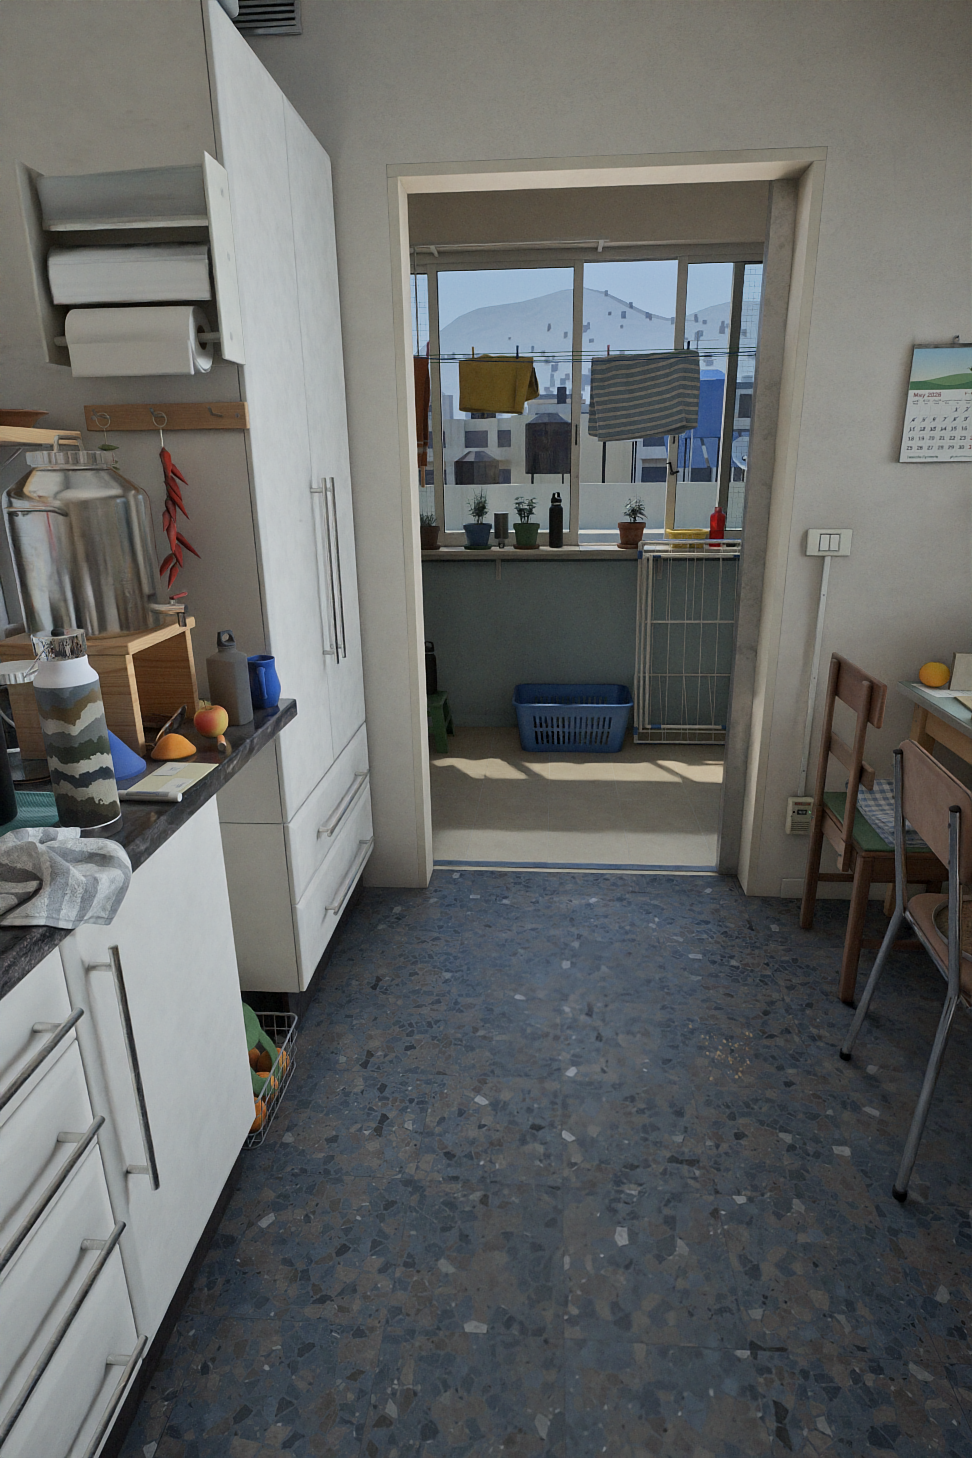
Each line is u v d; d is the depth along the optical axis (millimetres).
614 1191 1621
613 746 4089
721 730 4428
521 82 2074
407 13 2047
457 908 2672
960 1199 1594
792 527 2357
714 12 2001
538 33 2040
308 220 1946
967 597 2381
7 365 1600
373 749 2662
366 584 2497
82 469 1343
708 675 4355
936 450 2258
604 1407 1249
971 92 2013
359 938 2508
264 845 1886
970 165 2059
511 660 4419
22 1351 894
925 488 2299
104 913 983
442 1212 1581
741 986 2253
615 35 2030
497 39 2050
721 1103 1841
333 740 2232
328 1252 1503
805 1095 1861
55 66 1439
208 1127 1378
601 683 4422
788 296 2301
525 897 2735
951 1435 1207
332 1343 1346
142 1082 1152
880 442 2271
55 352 1511
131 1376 1130
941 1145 1720
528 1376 1293
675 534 4069
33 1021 907
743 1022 2107
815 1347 1330
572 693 4388
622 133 2092
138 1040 1139
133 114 1453
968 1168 1663
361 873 2779
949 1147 1715
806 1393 1265
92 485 1328
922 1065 1949
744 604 2572
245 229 1553
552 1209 1584
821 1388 1271
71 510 1308
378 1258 1490
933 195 2084
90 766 1064
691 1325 1367
